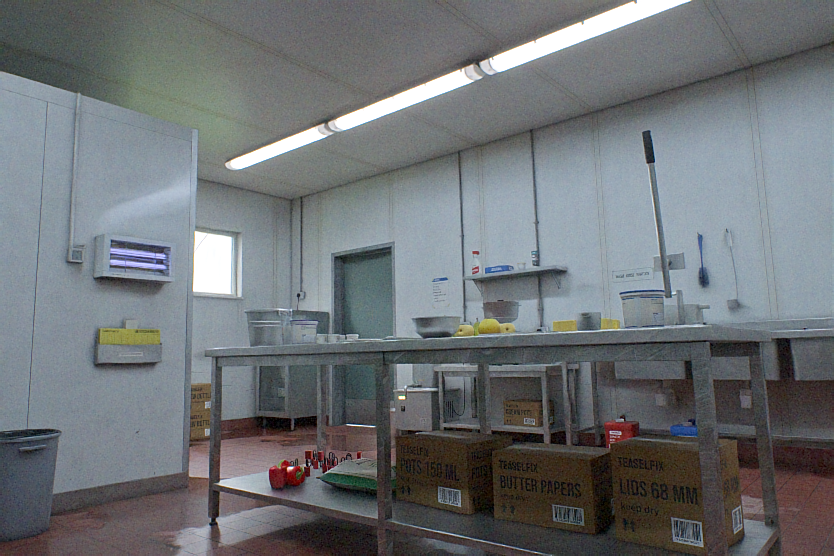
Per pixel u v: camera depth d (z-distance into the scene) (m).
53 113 3.450
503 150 5.853
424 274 6.358
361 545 2.556
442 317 2.216
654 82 4.719
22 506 2.775
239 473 4.247
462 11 3.681
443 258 6.212
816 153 4.175
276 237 7.687
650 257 4.847
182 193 4.021
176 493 3.651
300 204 7.772
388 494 2.233
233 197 7.251
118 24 3.733
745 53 4.289
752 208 4.402
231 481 2.978
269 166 6.547
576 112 5.272
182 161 4.045
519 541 1.918
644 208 4.914
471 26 3.851
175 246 3.798
